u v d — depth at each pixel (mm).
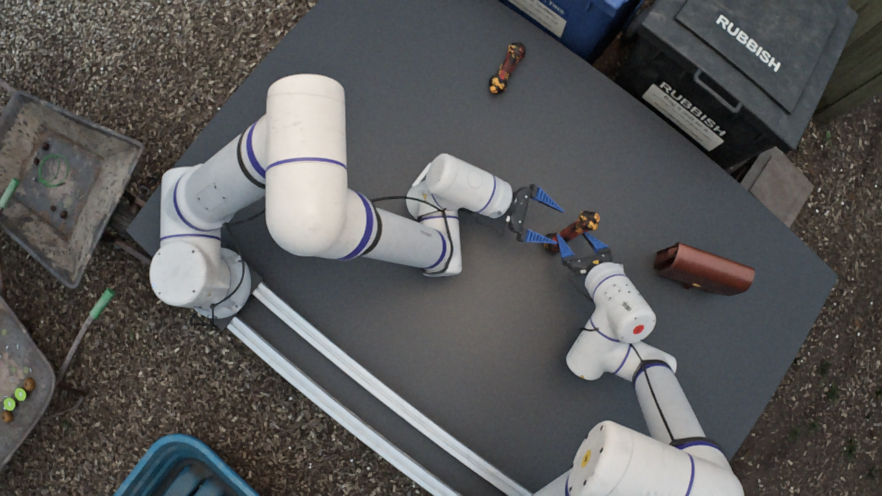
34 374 1972
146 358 2316
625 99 1693
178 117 2477
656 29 1474
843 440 2311
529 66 1701
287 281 1595
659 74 1681
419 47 1703
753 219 1648
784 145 1471
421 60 1697
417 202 1456
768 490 2277
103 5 2552
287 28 2540
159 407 2280
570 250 1472
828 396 2342
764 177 2073
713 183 1661
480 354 1577
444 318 1589
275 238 887
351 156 1650
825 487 2277
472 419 1551
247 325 1559
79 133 2010
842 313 2405
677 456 778
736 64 1453
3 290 1969
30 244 1838
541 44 1713
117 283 2361
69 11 2552
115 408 2272
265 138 912
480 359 1575
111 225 2012
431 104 1677
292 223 855
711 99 1591
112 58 2503
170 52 2515
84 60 2503
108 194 1897
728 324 1601
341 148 914
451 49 1704
